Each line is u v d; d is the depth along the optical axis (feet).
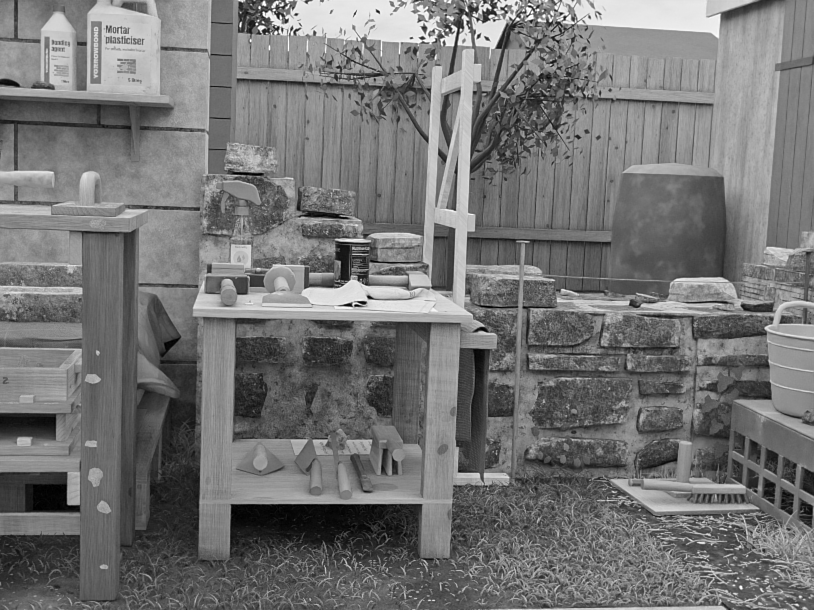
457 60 24.427
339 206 9.367
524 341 9.623
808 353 8.650
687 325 9.804
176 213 10.329
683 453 9.146
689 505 8.887
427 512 7.453
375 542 7.816
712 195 17.278
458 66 24.446
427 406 7.366
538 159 24.949
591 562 7.539
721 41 18.649
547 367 9.559
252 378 9.231
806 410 8.694
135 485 7.641
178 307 10.438
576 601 6.860
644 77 25.061
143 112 10.179
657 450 9.769
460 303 9.209
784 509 9.014
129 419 7.397
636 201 17.456
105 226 6.248
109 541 6.500
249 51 23.784
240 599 6.631
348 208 9.386
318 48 23.978
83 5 9.991
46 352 7.230
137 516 7.830
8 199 10.103
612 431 9.804
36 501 8.359
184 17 10.125
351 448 8.705
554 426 9.651
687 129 25.348
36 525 7.637
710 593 7.090
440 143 24.597
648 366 9.690
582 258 25.371
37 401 6.548
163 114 10.206
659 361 9.702
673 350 9.788
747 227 17.511
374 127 24.351
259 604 6.508
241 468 7.971
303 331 9.302
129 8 10.049
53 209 6.237
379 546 7.653
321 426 9.385
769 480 9.661
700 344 9.814
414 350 8.875
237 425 9.272
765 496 9.405
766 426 8.916
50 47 9.617
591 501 9.059
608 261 25.466
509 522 8.406
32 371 6.532
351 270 8.326
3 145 10.040
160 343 9.465
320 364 9.284
